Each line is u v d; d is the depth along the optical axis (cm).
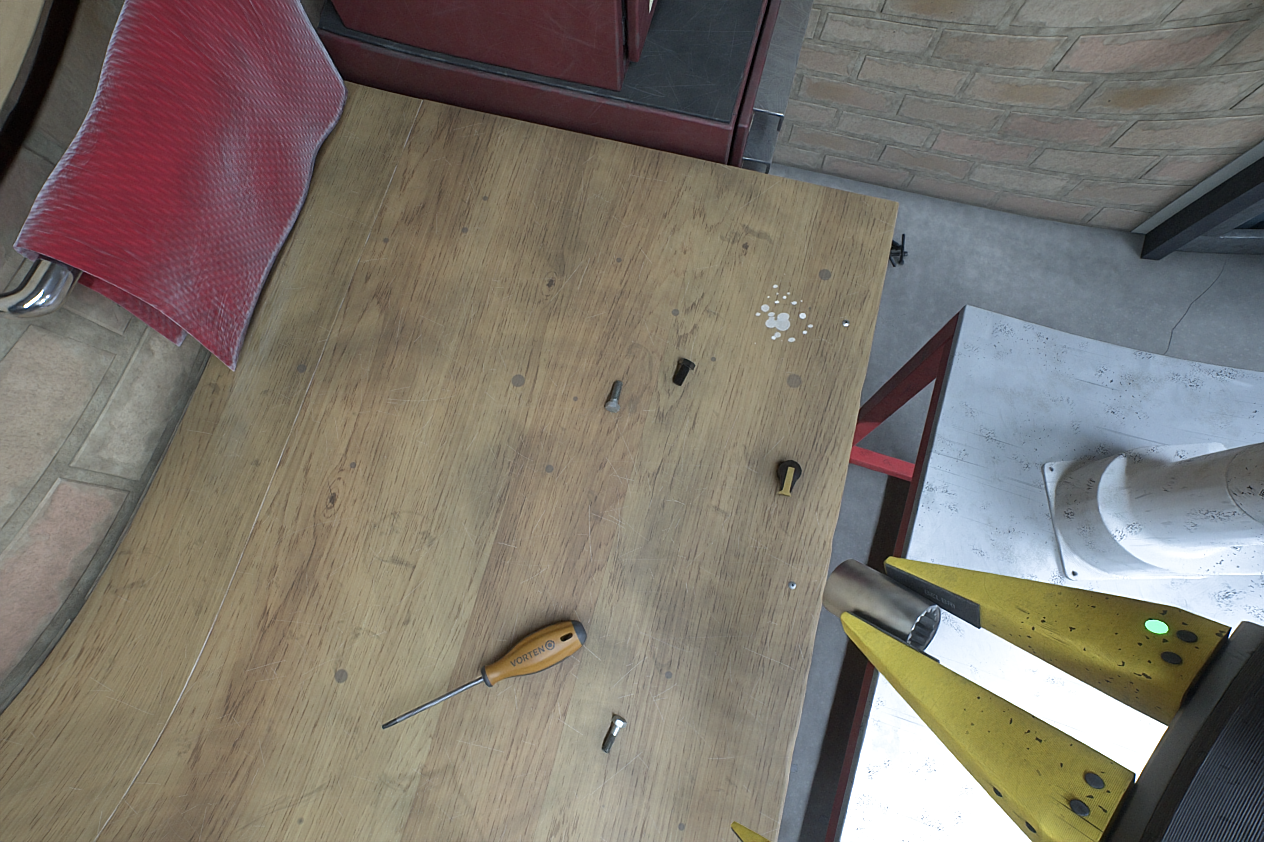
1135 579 70.8
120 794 57.3
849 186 172.8
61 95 51.9
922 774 66.5
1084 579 70.4
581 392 65.1
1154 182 154.4
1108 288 165.1
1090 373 76.2
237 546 61.9
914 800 65.9
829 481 62.8
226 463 63.8
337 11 67.5
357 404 65.0
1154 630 25.5
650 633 59.6
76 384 55.4
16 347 51.7
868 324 66.5
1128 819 23.2
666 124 68.2
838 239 68.8
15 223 50.4
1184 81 134.5
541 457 63.6
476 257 68.7
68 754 58.1
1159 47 129.4
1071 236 168.6
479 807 56.4
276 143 57.9
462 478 63.2
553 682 58.7
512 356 66.1
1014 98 140.1
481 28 63.9
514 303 67.4
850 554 150.4
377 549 61.7
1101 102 138.5
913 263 167.4
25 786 57.8
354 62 71.7
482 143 71.9
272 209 59.7
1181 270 165.8
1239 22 126.9
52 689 59.3
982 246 168.3
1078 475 70.3
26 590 57.2
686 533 61.7
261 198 58.2
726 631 59.6
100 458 58.7
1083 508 67.3
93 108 48.0
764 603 60.2
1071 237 168.6
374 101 73.3
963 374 76.4
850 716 142.3
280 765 57.4
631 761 57.2
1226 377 75.9
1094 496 65.8
